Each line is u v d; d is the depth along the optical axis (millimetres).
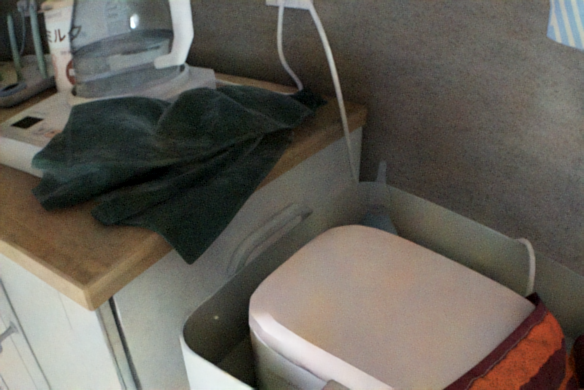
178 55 474
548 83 435
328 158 591
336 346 377
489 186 583
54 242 425
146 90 508
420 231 569
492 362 358
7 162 526
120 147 445
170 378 551
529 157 519
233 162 467
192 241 440
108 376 501
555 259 585
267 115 518
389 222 541
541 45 405
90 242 420
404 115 589
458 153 580
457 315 393
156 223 425
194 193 452
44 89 715
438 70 513
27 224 448
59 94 566
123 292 432
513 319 391
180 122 476
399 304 400
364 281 417
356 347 376
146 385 522
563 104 441
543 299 516
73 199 447
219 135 465
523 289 526
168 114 475
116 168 433
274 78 663
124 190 440
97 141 448
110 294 412
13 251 437
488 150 549
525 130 498
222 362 508
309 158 559
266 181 508
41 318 543
